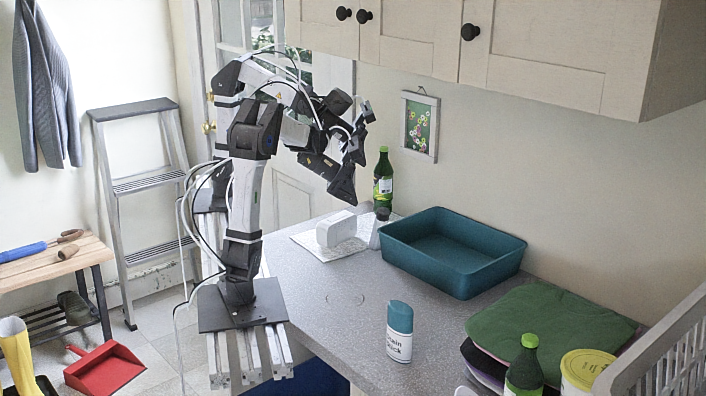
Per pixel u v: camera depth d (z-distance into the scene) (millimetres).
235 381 1957
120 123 2919
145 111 2839
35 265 2621
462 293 1528
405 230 1786
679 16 996
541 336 1200
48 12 2582
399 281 1633
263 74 1812
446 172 1820
